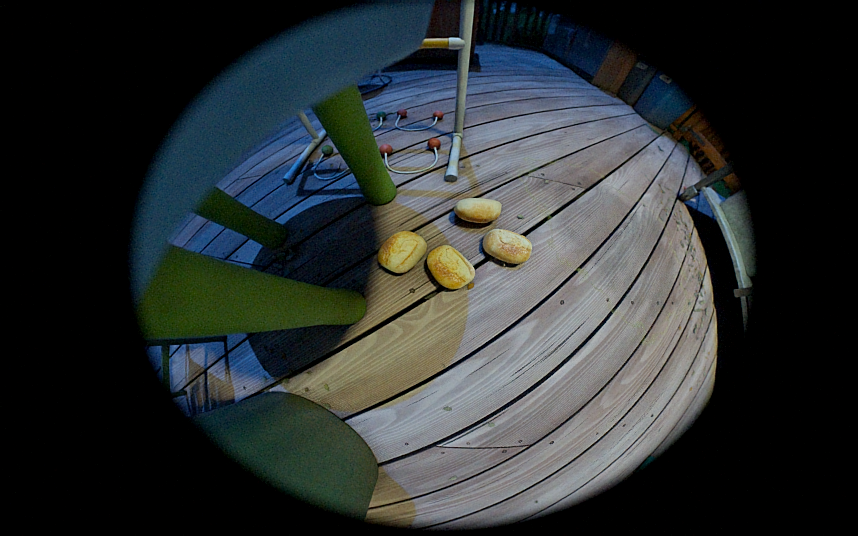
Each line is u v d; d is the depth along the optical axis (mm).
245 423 139
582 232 423
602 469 197
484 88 729
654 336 324
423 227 424
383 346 340
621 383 291
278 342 332
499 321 356
